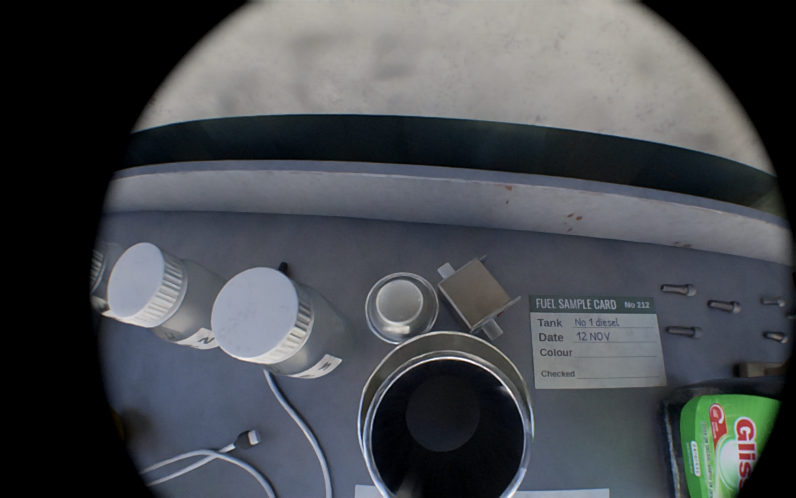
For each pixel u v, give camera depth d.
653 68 0.166
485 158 0.314
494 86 0.197
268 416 0.254
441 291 0.261
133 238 0.310
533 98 0.202
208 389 0.260
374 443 0.111
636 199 0.242
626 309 0.283
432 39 0.169
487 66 0.183
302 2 0.147
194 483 0.234
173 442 0.244
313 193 0.276
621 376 0.264
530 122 0.222
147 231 0.312
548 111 0.211
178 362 0.267
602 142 0.315
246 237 0.308
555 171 0.343
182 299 0.194
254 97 0.213
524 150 0.297
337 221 0.313
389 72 0.193
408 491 0.114
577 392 0.261
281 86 0.204
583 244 0.305
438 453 0.213
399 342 0.272
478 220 0.297
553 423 0.253
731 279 0.294
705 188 0.310
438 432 0.250
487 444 0.171
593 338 0.274
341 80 0.200
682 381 0.263
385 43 0.173
